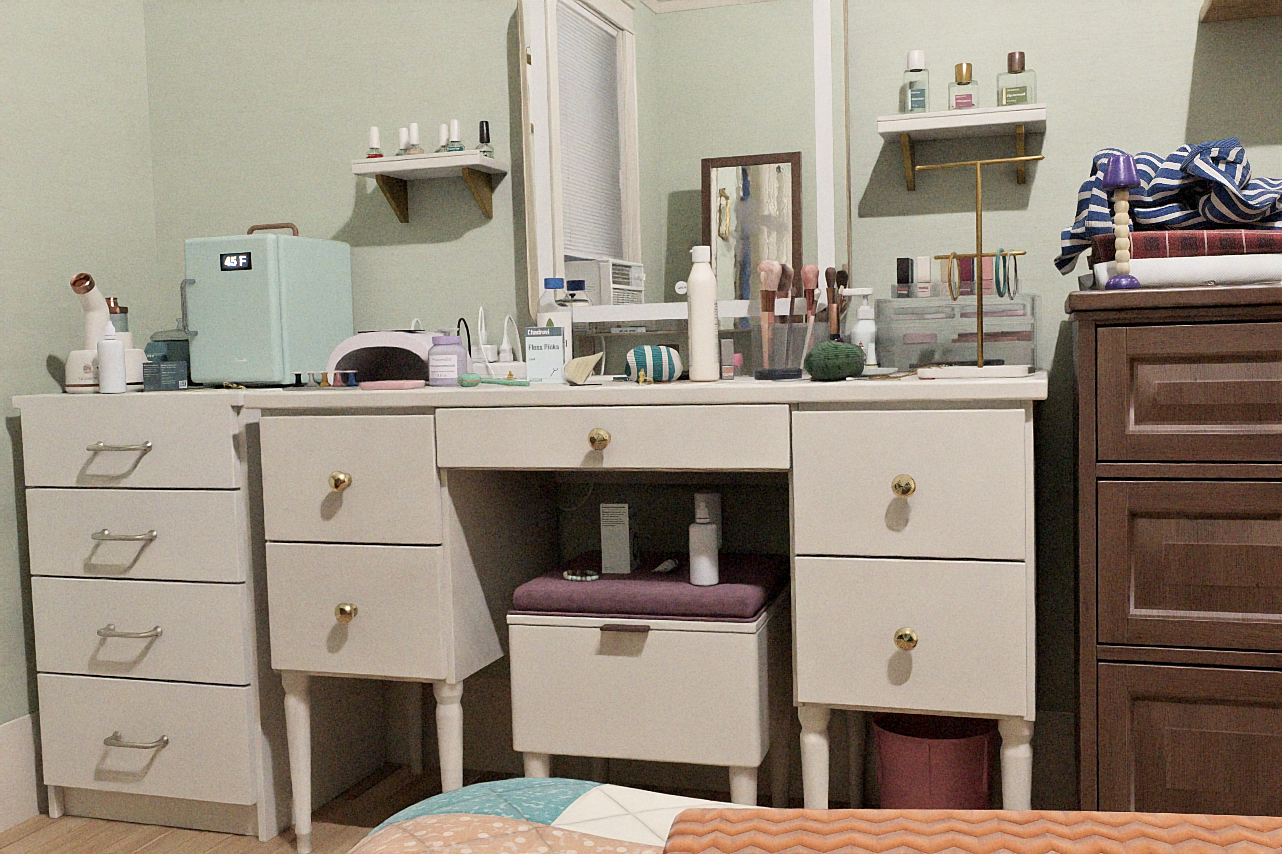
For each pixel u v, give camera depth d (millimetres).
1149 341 1538
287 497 1944
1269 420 1510
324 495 1923
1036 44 2008
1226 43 1923
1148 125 1966
